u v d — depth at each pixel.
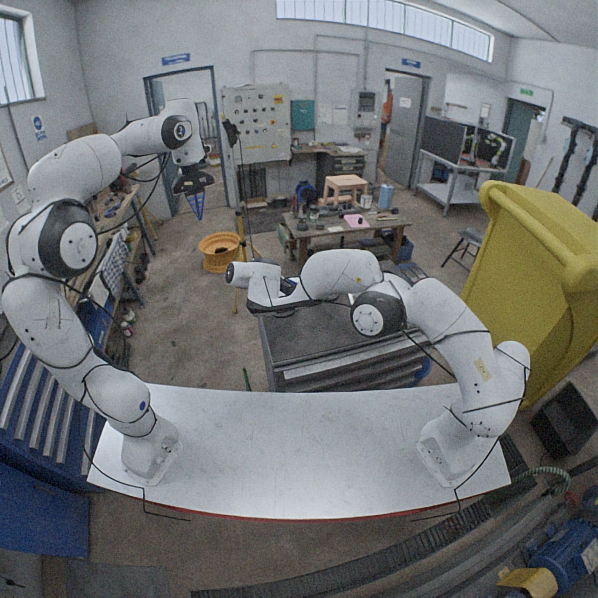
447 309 0.479
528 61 2.547
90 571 0.752
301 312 1.071
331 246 2.773
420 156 3.842
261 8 2.190
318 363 0.925
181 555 0.942
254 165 3.454
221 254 2.604
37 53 1.211
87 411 1.201
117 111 2.575
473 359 0.449
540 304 0.986
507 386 0.405
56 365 0.353
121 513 1.068
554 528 0.615
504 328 1.270
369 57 2.832
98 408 0.424
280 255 2.931
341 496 0.595
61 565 0.719
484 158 3.698
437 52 2.834
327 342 0.957
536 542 0.602
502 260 1.289
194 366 1.891
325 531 1.074
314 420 0.772
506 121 3.667
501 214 1.262
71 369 0.375
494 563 0.647
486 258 1.450
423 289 0.509
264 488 0.618
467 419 0.430
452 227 3.452
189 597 0.766
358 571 0.967
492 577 0.573
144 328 2.166
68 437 0.963
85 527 0.898
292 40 2.545
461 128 2.819
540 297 0.987
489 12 1.983
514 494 1.191
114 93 2.415
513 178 4.597
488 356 0.437
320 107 3.222
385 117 4.733
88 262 0.344
